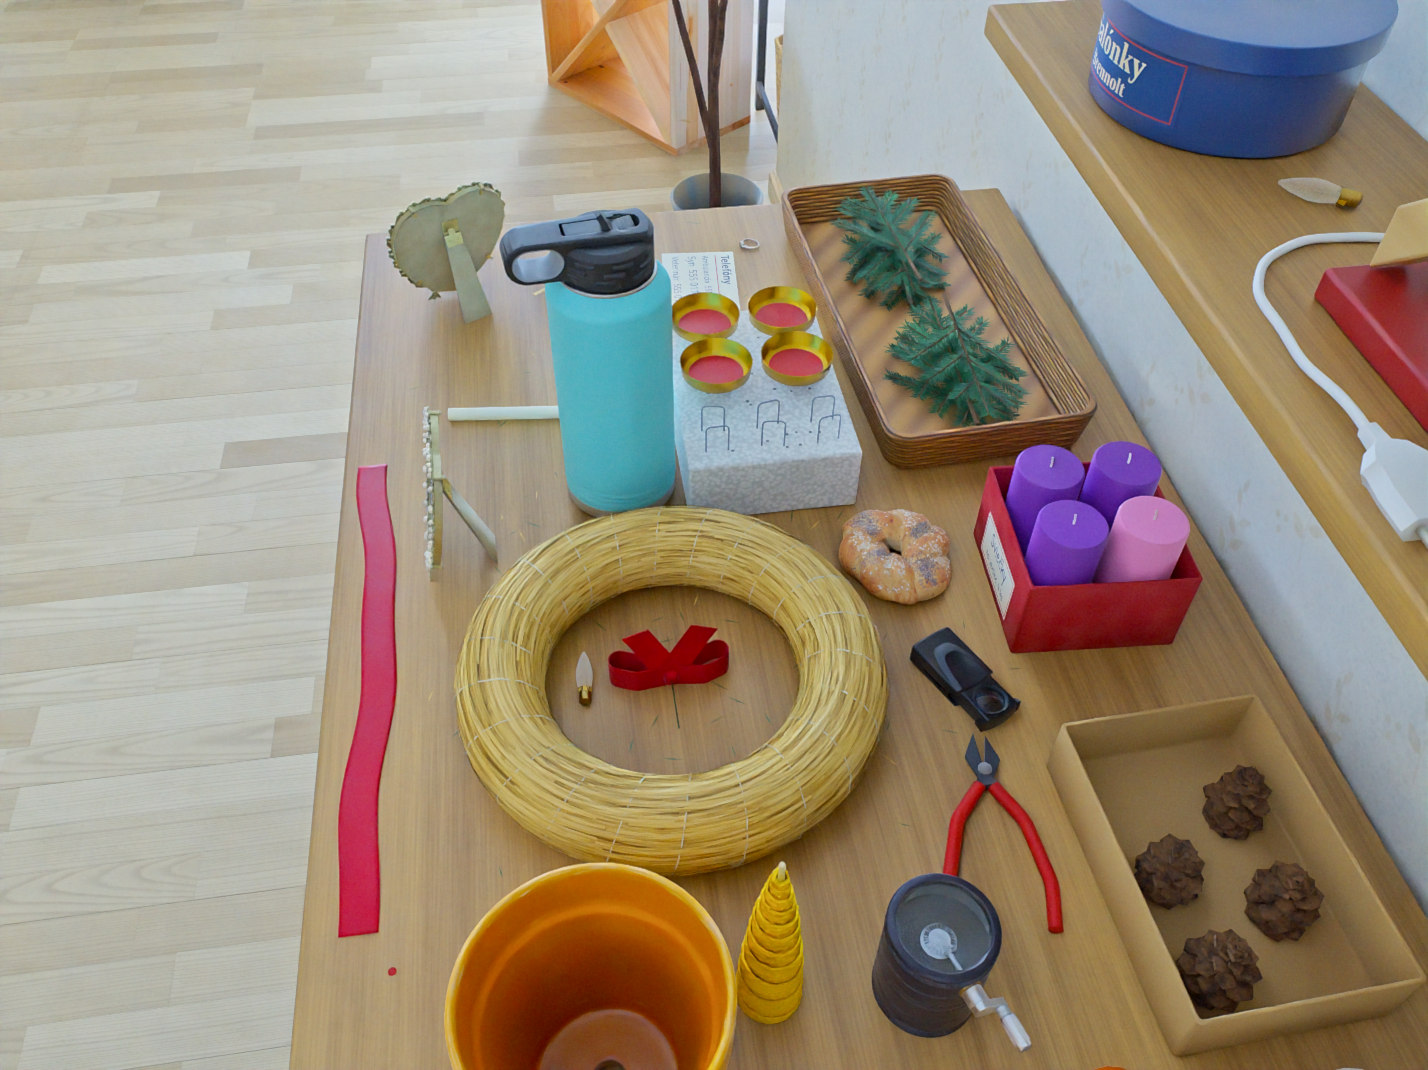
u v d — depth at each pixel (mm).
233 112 2979
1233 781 758
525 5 3425
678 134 2812
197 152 2844
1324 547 829
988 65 1357
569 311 826
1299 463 516
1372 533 475
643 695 854
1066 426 1007
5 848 1596
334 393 2243
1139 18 652
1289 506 865
